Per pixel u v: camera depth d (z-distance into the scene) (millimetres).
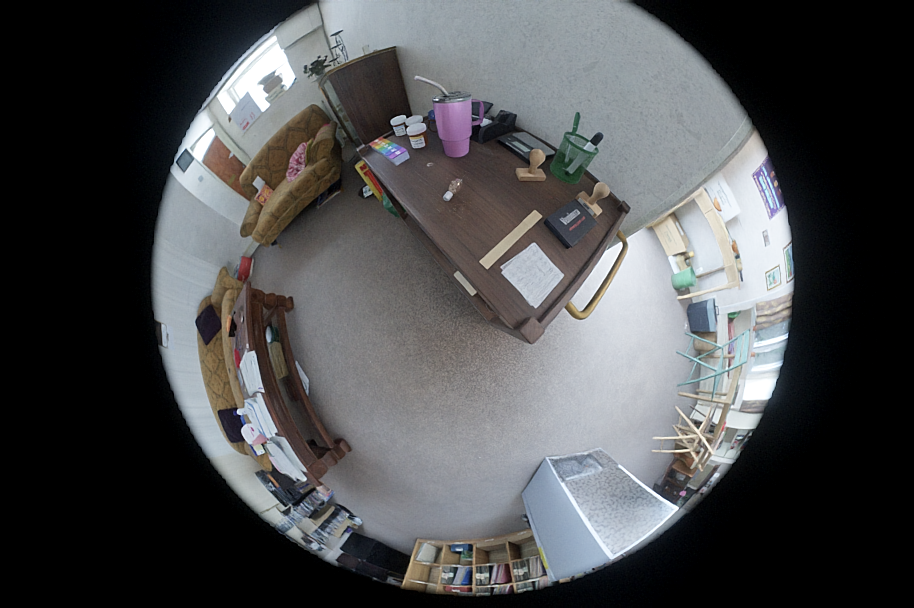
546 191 283
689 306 709
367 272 847
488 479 502
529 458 547
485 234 256
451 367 720
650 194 203
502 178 291
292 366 549
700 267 606
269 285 829
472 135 321
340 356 715
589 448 523
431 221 264
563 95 189
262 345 390
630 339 718
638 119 110
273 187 675
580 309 783
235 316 311
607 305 783
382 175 304
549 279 230
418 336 759
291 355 584
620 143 187
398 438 591
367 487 393
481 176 292
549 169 304
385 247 886
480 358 732
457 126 225
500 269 241
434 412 652
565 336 749
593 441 538
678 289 788
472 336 760
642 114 93
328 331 751
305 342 721
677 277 737
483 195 278
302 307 786
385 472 486
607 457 378
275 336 662
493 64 200
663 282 811
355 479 408
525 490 428
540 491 341
